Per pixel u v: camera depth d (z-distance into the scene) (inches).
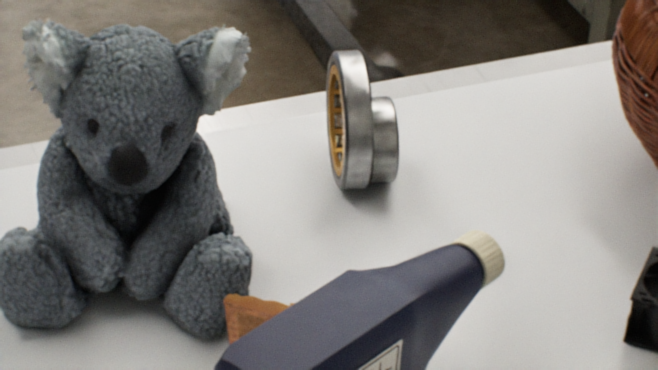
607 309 49.91
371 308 42.83
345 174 52.21
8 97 120.94
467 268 45.52
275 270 50.83
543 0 133.77
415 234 52.39
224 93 47.75
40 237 47.53
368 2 132.70
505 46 128.31
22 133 117.56
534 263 51.47
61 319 48.11
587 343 48.72
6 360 47.41
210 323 47.66
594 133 56.93
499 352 48.30
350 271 44.02
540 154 55.89
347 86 51.63
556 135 56.77
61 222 48.56
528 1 133.58
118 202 48.86
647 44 51.48
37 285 47.35
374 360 42.49
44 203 49.00
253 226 52.44
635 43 52.00
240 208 53.13
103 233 48.35
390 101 53.37
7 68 123.84
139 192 47.49
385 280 44.00
